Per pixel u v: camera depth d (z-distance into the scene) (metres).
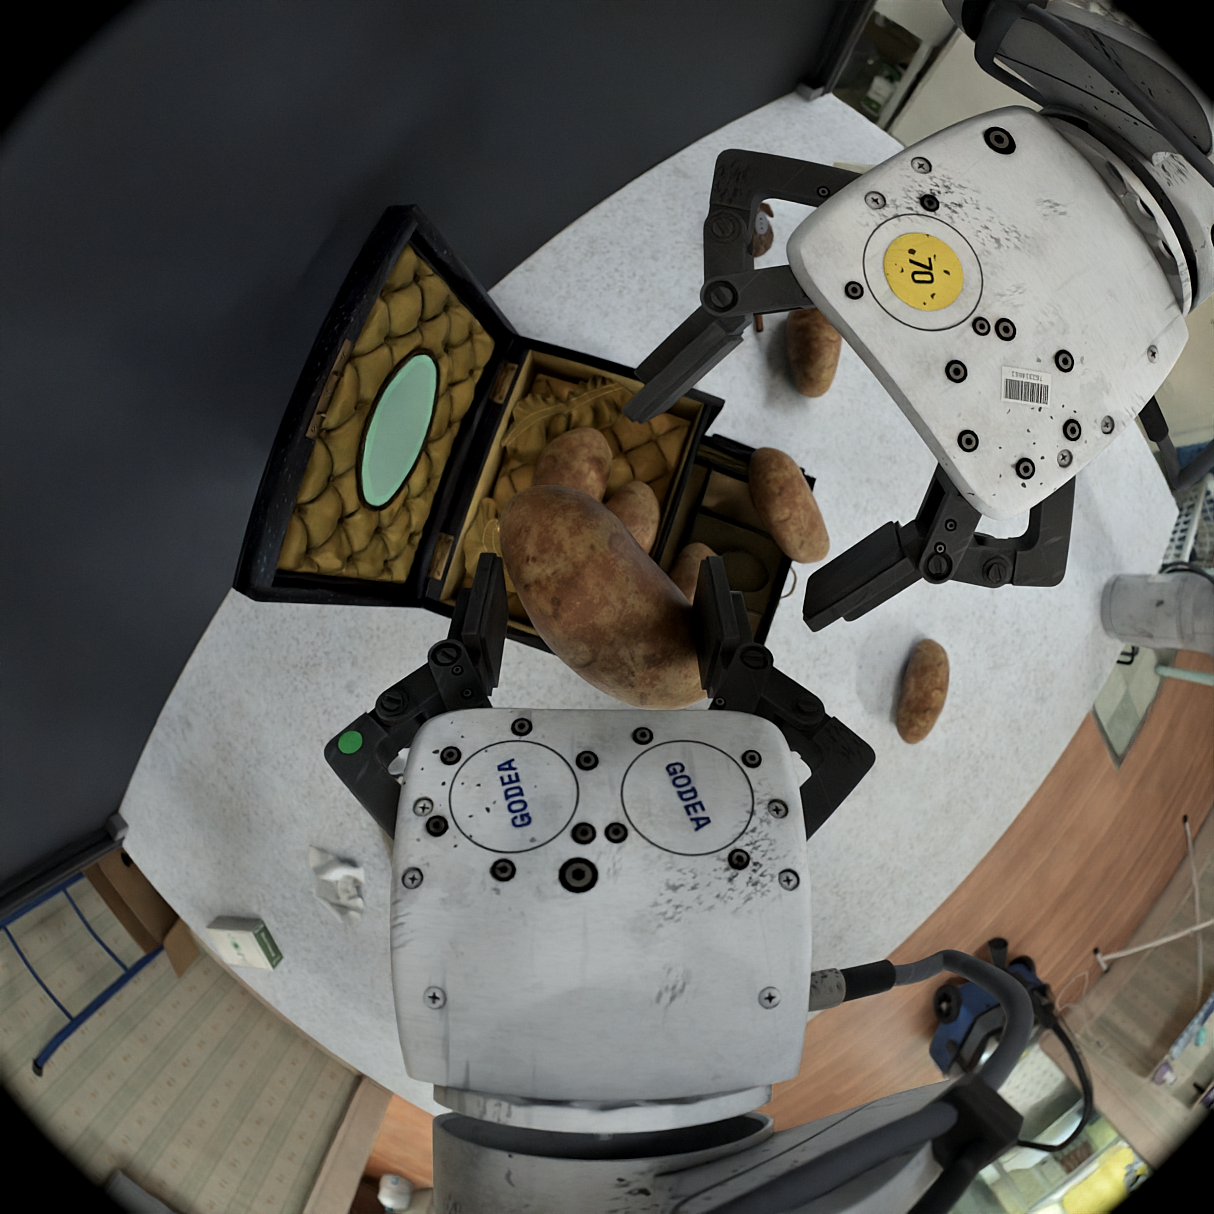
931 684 0.471
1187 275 0.057
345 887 0.515
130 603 0.346
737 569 0.486
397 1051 0.537
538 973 0.090
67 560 0.242
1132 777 1.396
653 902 0.102
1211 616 0.325
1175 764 1.408
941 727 0.529
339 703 0.512
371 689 0.512
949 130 0.079
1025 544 0.140
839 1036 1.406
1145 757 1.395
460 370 0.356
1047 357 0.096
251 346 0.292
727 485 0.493
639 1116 0.062
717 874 0.107
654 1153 0.094
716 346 0.139
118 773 0.469
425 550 0.401
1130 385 0.088
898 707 0.500
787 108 0.487
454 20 0.164
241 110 0.131
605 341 0.501
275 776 0.514
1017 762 0.536
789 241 0.116
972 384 0.110
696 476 0.492
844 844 0.533
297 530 0.261
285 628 0.507
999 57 0.059
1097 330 0.085
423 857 0.109
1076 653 0.532
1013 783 0.537
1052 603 0.527
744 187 0.120
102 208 0.108
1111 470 0.522
